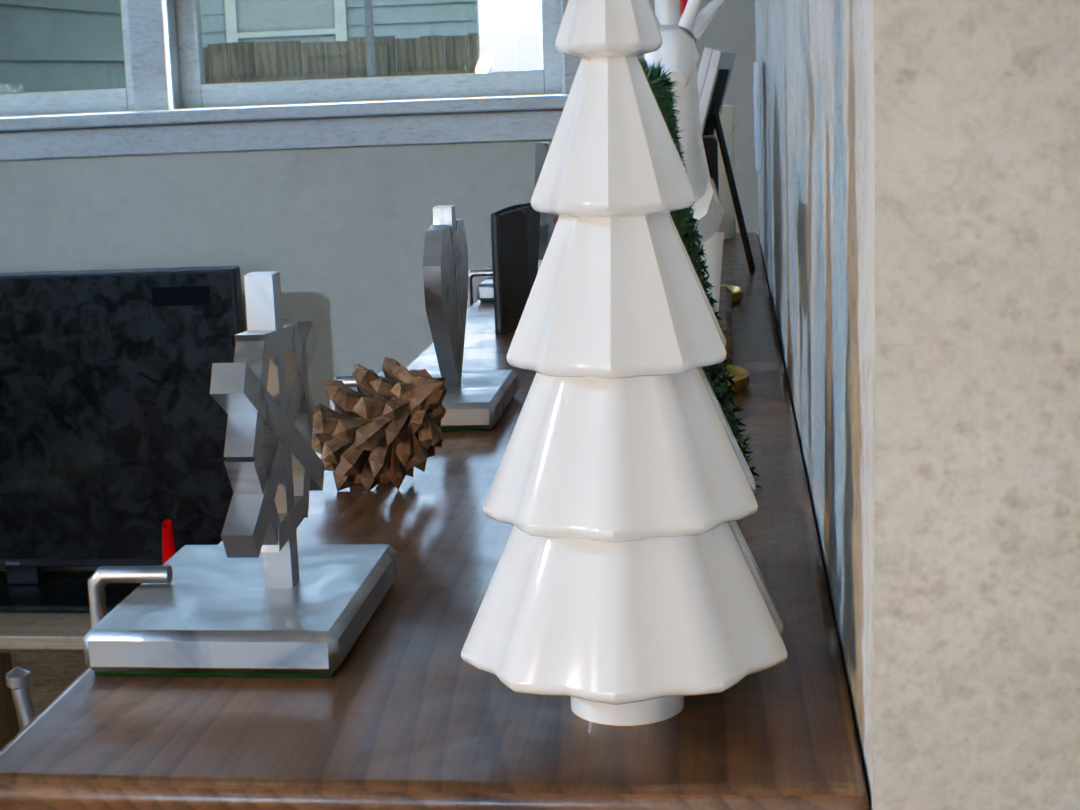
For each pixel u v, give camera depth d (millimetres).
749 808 460
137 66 3256
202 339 3112
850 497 530
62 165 3305
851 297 513
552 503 482
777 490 785
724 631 486
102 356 3139
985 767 450
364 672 563
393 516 764
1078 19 412
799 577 650
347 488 819
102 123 3245
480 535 727
